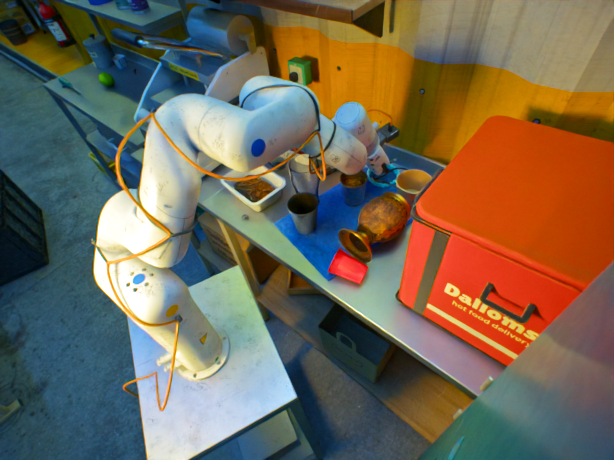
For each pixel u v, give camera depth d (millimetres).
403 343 747
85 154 2966
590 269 466
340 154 702
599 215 520
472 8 748
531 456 215
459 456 444
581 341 248
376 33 866
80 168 2840
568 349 265
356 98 1105
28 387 1697
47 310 1974
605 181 560
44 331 1888
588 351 224
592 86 693
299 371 1591
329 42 1026
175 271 2046
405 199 957
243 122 458
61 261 2203
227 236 1239
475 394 671
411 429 1396
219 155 480
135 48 1924
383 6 837
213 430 685
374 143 861
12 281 2143
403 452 1351
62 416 1590
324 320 1287
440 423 1185
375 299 821
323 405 1488
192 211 530
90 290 2029
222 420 695
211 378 750
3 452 1525
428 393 1247
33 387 1694
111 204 554
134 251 531
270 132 487
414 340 748
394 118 1074
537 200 551
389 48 950
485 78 834
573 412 193
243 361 766
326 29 1011
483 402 503
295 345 1672
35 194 2682
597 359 203
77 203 2556
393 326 773
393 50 946
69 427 1556
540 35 696
